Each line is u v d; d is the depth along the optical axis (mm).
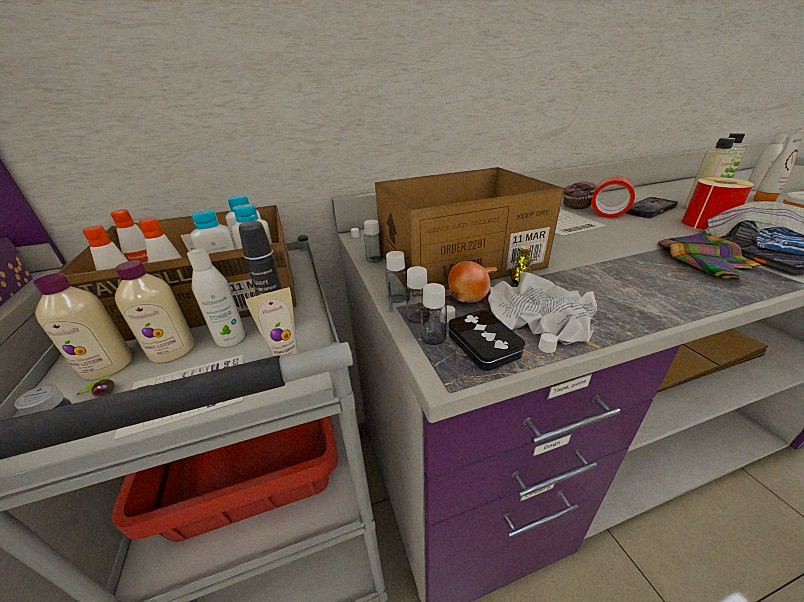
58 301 457
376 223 729
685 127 1170
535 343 507
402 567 1028
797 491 1166
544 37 881
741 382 960
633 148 1144
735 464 1132
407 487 706
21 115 651
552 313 498
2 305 634
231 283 600
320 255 977
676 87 1081
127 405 292
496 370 463
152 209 792
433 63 829
